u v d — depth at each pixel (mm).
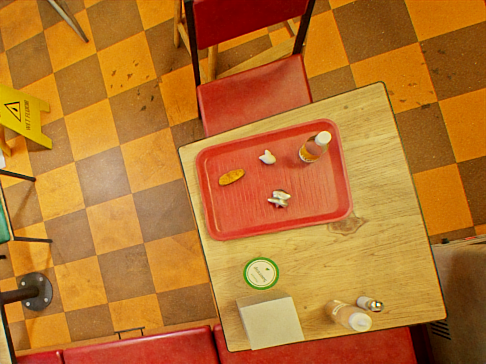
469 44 1312
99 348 1450
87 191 1926
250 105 1200
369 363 1116
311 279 914
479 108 1315
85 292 1958
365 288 871
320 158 890
